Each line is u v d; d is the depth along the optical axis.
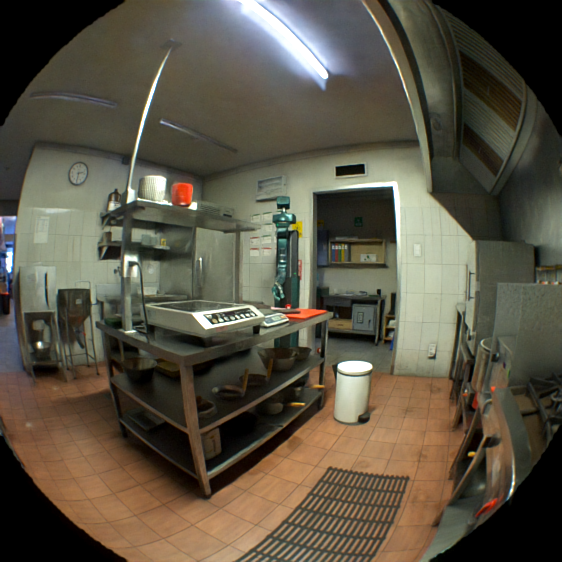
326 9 0.846
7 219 4.484
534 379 0.447
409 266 2.706
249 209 3.750
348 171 2.985
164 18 0.784
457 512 0.450
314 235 3.310
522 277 1.219
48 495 0.290
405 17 0.606
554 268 0.771
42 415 1.156
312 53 1.376
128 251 1.145
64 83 0.971
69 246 2.413
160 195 1.267
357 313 4.264
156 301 2.891
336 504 0.935
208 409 1.106
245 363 1.913
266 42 1.259
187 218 1.456
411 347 2.688
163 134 2.576
